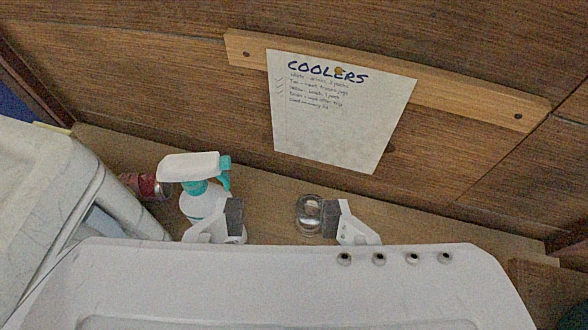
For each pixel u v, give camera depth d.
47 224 0.252
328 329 0.091
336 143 0.468
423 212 0.613
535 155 0.388
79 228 0.319
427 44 0.309
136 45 0.446
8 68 0.551
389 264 0.113
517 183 0.454
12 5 0.434
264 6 0.330
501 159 0.424
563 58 0.262
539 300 0.295
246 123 0.551
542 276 0.309
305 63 0.348
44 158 0.264
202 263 0.111
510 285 0.102
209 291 0.100
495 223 0.587
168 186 0.619
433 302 0.097
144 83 0.533
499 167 0.437
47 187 0.251
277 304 0.097
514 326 0.086
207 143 0.667
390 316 0.093
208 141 0.657
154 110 0.609
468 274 0.107
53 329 0.079
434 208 0.615
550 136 0.349
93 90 0.611
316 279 0.106
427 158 0.479
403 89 0.335
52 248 0.263
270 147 0.600
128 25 0.414
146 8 0.377
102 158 0.692
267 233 0.593
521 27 0.255
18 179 0.255
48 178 0.254
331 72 0.348
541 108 0.289
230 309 0.094
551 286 0.302
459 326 0.090
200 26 0.382
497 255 0.556
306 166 0.625
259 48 0.350
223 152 0.682
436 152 0.458
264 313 0.093
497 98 0.301
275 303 0.097
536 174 0.420
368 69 0.327
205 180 0.378
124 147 0.710
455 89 0.312
